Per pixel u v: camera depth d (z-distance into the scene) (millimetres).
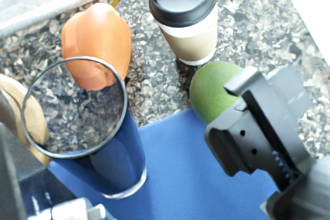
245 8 667
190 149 597
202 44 595
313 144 582
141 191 585
